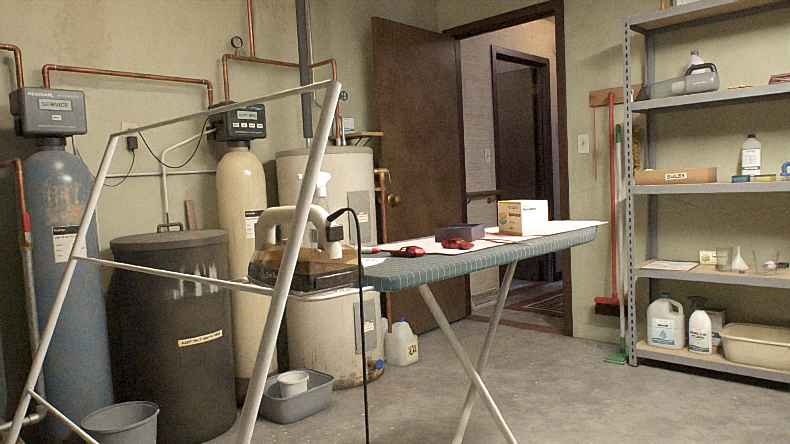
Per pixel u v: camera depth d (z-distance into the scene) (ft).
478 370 4.865
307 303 9.323
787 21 8.792
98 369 7.150
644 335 10.733
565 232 4.896
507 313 13.977
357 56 11.692
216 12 9.415
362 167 9.440
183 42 9.013
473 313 14.150
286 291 1.758
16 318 7.430
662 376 9.251
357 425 7.965
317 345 9.327
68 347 6.875
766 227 9.218
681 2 9.055
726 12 9.256
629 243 9.640
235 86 9.686
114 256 7.580
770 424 7.370
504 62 18.517
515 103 17.821
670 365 9.745
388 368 10.321
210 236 7.642
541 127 17.416
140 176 8.557
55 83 7.721
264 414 8.339
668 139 10.139
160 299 7.328
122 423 7.004
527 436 7.374
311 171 1.827
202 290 7.574
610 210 10.980
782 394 8.299
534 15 11.741
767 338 9.184
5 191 7.325
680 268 9.290
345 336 9.336
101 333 7.230
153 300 7.325
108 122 8.218
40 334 6.817
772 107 9.022
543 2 11.520
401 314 11.865
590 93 10.992
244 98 9.813
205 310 7.614
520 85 17.652
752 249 9.382
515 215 4.681
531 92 17.426
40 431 6.976
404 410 8.403
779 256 9.129
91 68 7.847
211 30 9.355
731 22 9.312
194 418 7.559
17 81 7.215
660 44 10.096
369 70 11.942
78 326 6.932
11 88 7.357
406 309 11.983
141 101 8.553
